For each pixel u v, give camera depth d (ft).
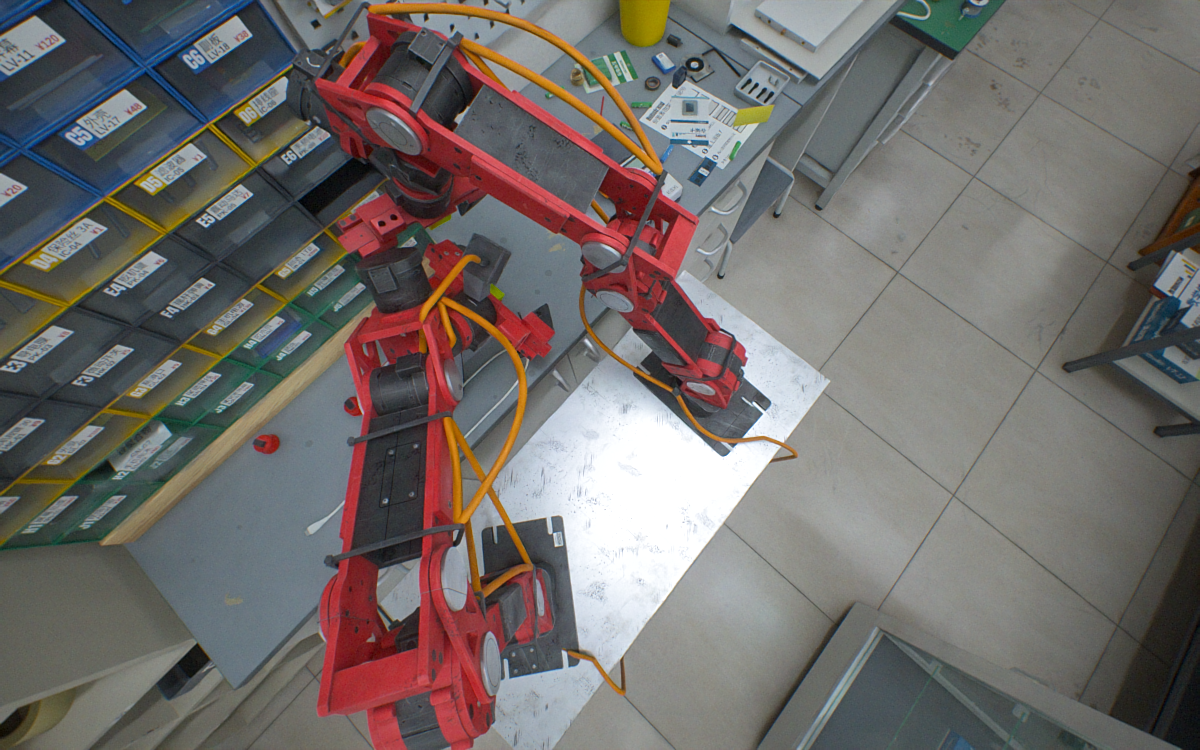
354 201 2.072
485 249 1.658
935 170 6.376
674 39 3.326
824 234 6.086
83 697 2.455
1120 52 6.991
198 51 1.326
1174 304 5.037
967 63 6.913
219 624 2.290
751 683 4.643
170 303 1.743
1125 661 4.716
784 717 4.315
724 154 3.090
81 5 1.104
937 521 5.087
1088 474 5.237
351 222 1.634
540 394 3.198
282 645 2.309
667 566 2.319
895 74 4.407
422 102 1.059
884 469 5.240
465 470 3.015
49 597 2.137
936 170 6.376
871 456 5.280
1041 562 4.975
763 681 4.648
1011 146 6.497
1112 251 6.038
